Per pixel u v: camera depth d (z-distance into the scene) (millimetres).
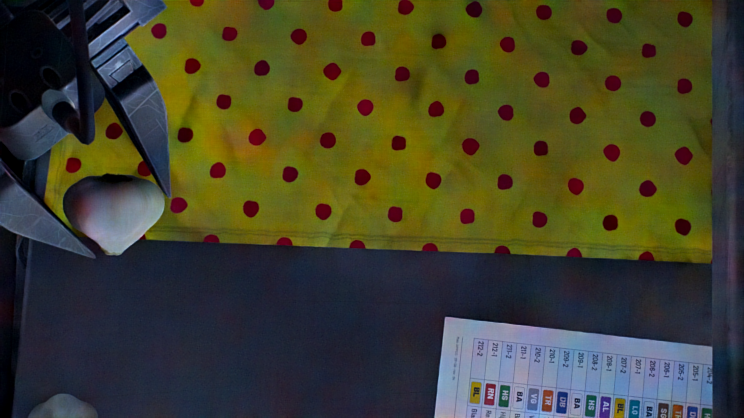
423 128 1153
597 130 1151
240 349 1119
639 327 1121
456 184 1144
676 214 1138
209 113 1156
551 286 1128
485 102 1156
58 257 1134
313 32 1169
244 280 1130
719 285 531
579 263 1131
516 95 1158
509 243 1134
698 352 1114
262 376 1115
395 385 1113
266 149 1150
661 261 1131
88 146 1151
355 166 1147
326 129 1153
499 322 1122
